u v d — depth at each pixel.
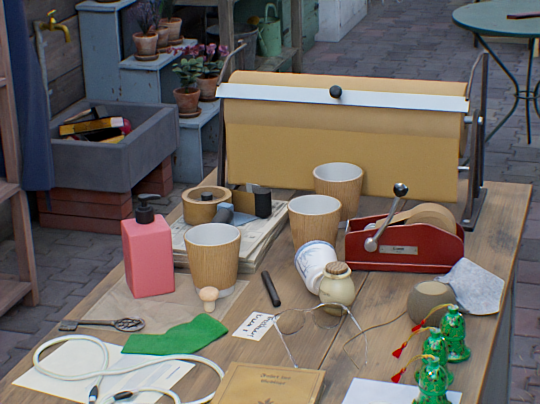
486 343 1.789
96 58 4.987
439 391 1.584
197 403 1.641
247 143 2.327
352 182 2.192
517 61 6.865
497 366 2.172
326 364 1.745
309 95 2.246
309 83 2.278
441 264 2.015
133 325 1.871
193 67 5.039
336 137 2.259
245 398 1.611
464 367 1.722
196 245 1.919
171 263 1.971
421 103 2.176
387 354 1.767
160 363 1.764
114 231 4.547
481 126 2.339
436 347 1.655
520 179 4.983
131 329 1.859
